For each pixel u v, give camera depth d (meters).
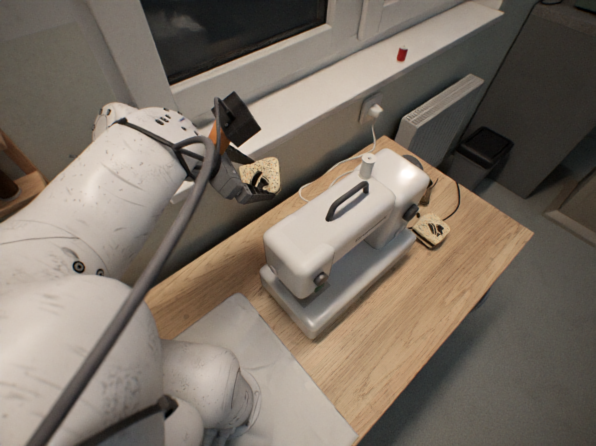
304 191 0.952
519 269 1.644
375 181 0.604
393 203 0.591
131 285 0.780
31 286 0.130
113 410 0.122
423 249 0.840
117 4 0.494
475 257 0.828
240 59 0.730
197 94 0.691
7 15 0.345
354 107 0.947
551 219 1.820
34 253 0.180
